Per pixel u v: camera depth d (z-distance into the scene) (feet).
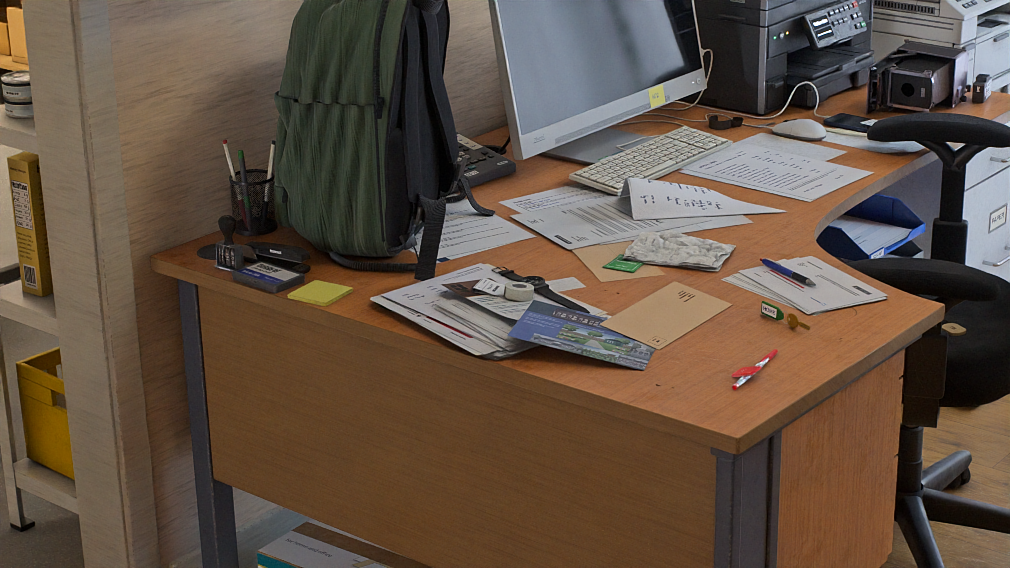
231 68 10.976
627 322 9.494
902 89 13.255
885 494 10.193
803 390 8.792
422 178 10.799
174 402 11.195
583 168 11.775
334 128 10.156
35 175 11.758
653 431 8.851
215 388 10.899
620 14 12.228
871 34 14.031
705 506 8.782
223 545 11.362
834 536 9.807
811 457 9.402
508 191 11.633
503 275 10.134
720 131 12.751
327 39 10.048
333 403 10.267
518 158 11.540
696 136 12.432
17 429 14.164
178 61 10.646
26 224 11.877
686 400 8.715
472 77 12.720
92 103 10.161
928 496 11.976
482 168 11.805
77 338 10.805
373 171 10.229
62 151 10.373
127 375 10.784
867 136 12.273
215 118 10.962
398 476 10.101
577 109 11.910
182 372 11.194
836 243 13.459
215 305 10.674
